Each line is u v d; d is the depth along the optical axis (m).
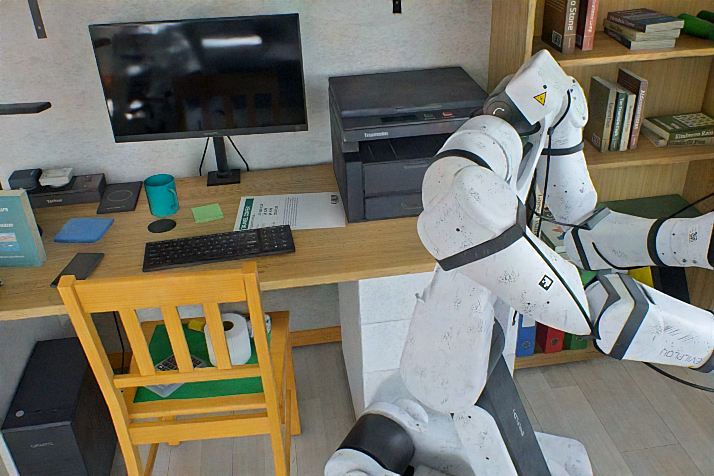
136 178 2.136
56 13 1.867
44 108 1.539
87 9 1.874
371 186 1.758
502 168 0.924
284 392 1.738
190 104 1.872
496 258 0.851
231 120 1.904
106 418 2.062
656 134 2.125
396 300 1.700
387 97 1.789
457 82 1.875
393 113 1.738
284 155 2.171
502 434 1.277
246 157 2.156
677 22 1.892
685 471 1.984
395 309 1.713
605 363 2.398
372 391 1.839
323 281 1.615
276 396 1.596
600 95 2.042
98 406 1.996
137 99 1.853
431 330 1.180
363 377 1.810
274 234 1.749
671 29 1.896
